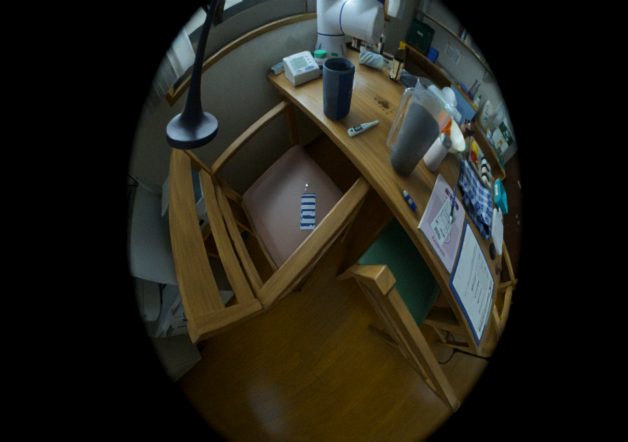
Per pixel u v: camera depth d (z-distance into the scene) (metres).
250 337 0.771
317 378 0.701
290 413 0.587
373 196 1.108
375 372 0.702
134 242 0.156
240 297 0.259
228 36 0.332
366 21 0.330
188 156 0.300
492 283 0.223
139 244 0.182
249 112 0.633
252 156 0.842
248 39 0.360
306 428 0.540
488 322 0.185
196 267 0.175
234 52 0.363
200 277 0.174
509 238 0.575
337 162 1.205
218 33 0.285
